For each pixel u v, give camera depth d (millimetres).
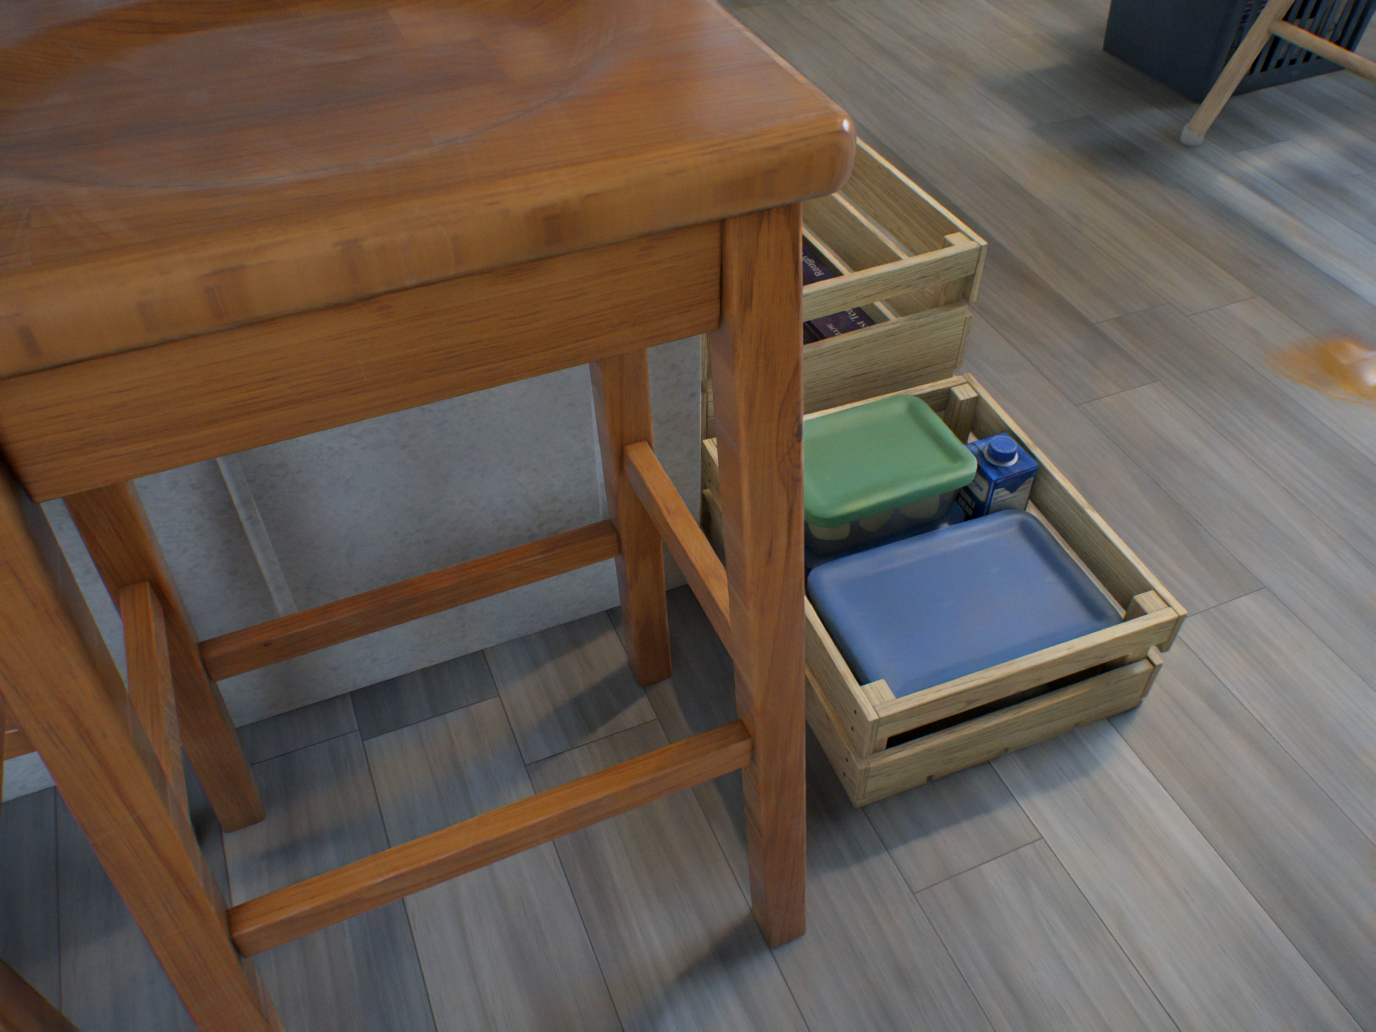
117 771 471
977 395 1128
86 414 378
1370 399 1333
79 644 425
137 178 388
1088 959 847
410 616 831
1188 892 887
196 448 404
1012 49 2057
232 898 875
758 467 518
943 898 881
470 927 860
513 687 1022
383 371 415
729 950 849
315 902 596
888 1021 813
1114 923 868
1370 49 2074
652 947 851
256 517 851
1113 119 1857
